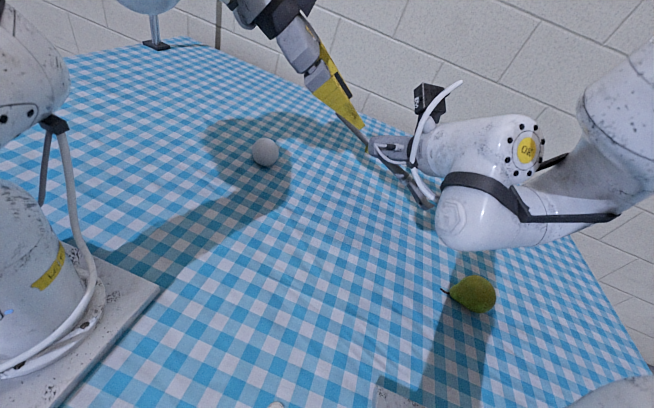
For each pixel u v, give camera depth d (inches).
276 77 42.71
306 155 29.76
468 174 10.94
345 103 13.56
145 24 46.10
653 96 6.20
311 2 12.51
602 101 7.09
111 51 32.82
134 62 32.64
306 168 28.07
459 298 20.78
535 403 17.56
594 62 33.98
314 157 29.97
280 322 16.27
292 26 12.11
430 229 27.16
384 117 44.98
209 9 42.02
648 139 6.45
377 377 15.74
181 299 15.49
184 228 18.78
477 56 36.74
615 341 23.88
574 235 48.79
